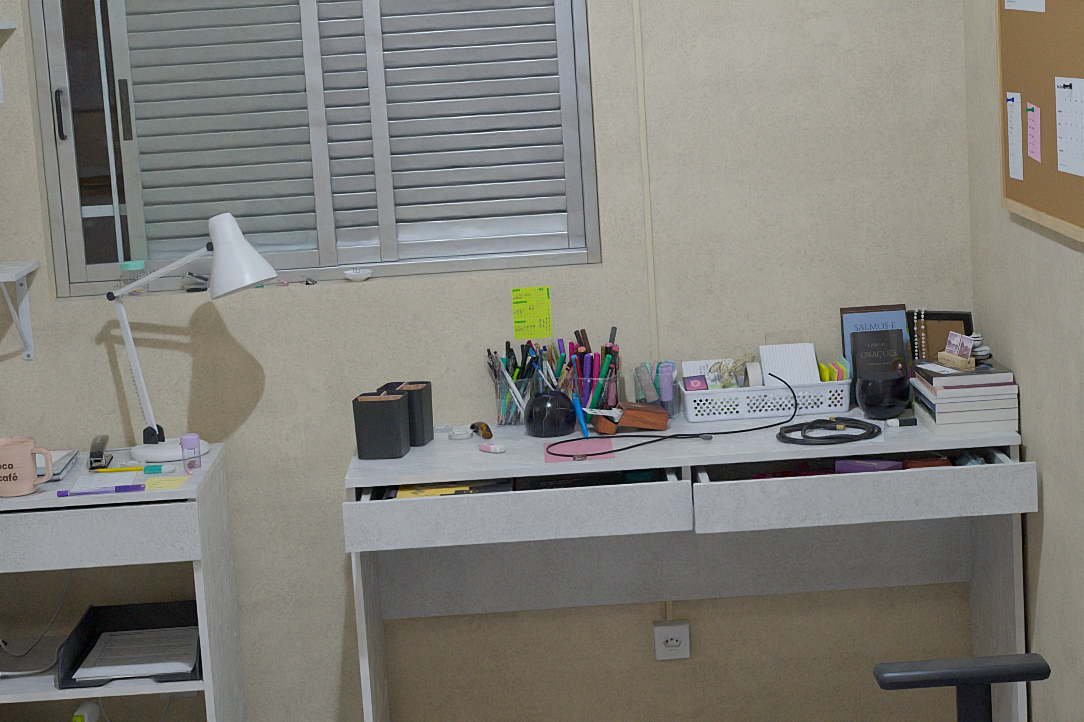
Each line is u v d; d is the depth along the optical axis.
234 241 4.176
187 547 4.038
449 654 4.545
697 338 4.451
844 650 4.556
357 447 4.188
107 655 4.267
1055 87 3.591
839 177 4.405
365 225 4.507
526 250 4.530
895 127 4.391
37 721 4.553
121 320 4.344
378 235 4.506
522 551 4.456
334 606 4.525
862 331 4.392
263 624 4.529
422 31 4.471
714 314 4.444
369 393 4.250
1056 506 3.837
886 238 4.425
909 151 4.399
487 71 4.479
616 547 4.458
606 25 4.351
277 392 4.455
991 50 4.122
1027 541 4.086
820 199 4.411
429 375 4.454
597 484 4.197
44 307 4.421
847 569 4.473
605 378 4.353
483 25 4.469
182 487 4.043
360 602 4.076
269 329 4.435
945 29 4.363
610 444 4.178
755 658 4.556
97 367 4.441
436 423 4.469
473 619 4.534
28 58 4.363
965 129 4.394
